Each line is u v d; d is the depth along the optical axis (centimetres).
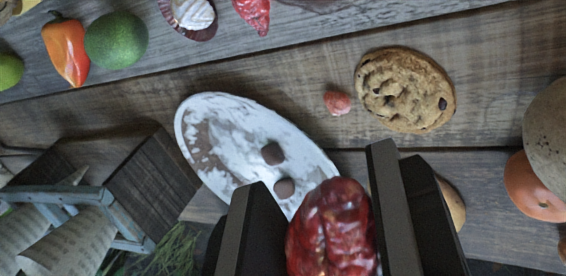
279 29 36.8
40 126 73.7
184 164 55.5
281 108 42.4
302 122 42.1
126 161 50.1
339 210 9.1
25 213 60.1
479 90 31.2
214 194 58.4
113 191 48.0
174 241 298.8
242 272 9.0
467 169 35.8
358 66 34.7
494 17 27.8
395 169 9.6
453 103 32.0
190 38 40.8
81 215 49.5
